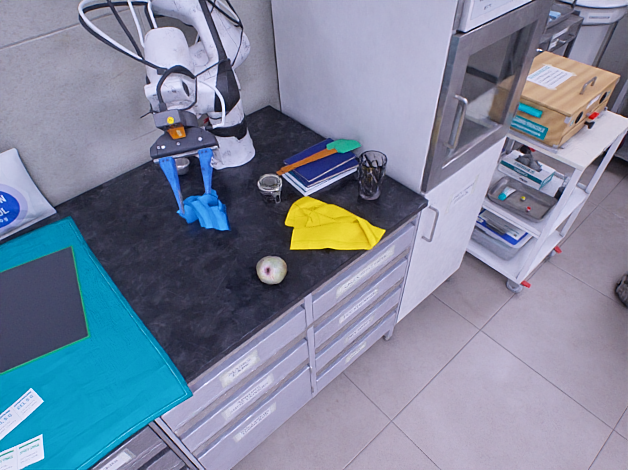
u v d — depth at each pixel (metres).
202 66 0.852
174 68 0.698
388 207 1.210
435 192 1.275
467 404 1.644
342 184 1.288
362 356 1.805
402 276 1.501
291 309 1.071
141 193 1.302
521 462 1.492
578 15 2.084
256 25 1.406
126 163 1.368
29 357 0.926
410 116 1.117
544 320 1.881
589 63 2.467
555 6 2.095
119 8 1.102
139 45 1.190
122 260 1.117
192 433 1.085
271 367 1.199
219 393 1.065
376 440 1.569
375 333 1.656
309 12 1.203
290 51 1.364
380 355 1.804
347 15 1.101
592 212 2.330
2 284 1.072
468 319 1.904
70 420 0.829
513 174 1.915
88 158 1.273
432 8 0.906
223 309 0.997
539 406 1.624
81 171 1.281
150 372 0.894
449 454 1.523
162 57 0.745
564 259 2.112
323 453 1.547
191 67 0.780
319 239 1.114
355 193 1.257
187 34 1.266
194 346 0.934
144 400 0.850
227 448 1.299
